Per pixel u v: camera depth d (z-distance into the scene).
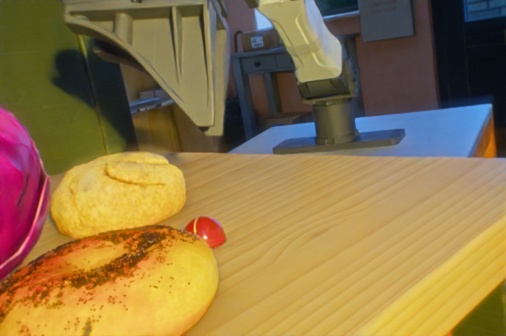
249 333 0.291
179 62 0.425
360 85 3.728
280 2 0.751
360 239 0.380
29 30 0.744
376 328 0.281
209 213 0.489
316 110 0.975
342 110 0.962
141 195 0.473
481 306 0.463
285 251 0.382
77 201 0.468
